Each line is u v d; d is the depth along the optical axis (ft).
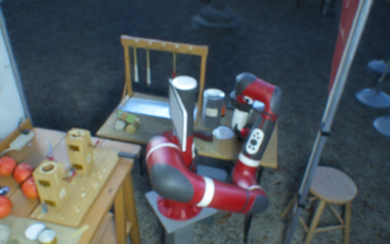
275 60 14.995
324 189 6.360
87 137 4.452
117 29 17.269
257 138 4.494
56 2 20.587
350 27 4.238
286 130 10.498
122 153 4.968
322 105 11.906
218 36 17.113
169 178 3.636
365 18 3.787
